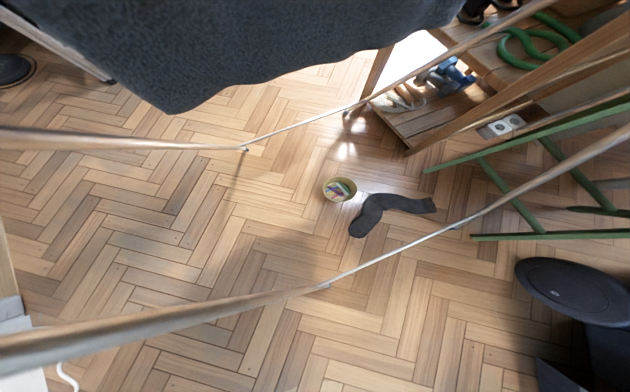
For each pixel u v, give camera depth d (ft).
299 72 2.078
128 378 1.354
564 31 0.853
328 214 1.654
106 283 1.525
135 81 0.370
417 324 1.423
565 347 1.374
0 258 1.577
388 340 1.398
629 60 1.110
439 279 1.505
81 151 1.848
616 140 0.534
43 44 1.540
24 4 0.230
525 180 1.717
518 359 1.358
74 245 1.608
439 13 0.539
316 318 1.442
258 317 1.448
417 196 1.688
